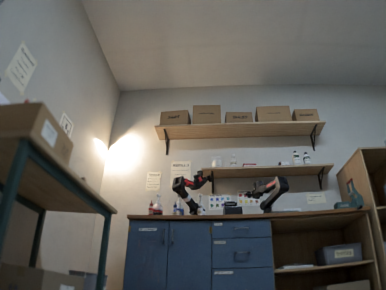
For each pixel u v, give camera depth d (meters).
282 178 1.995
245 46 2.806
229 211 2.130
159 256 1.868
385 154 2.167
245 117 2.801
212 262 1.815
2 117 0.969
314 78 3.165
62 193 1.365
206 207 2.580
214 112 2.854
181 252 1.871
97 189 2.701
